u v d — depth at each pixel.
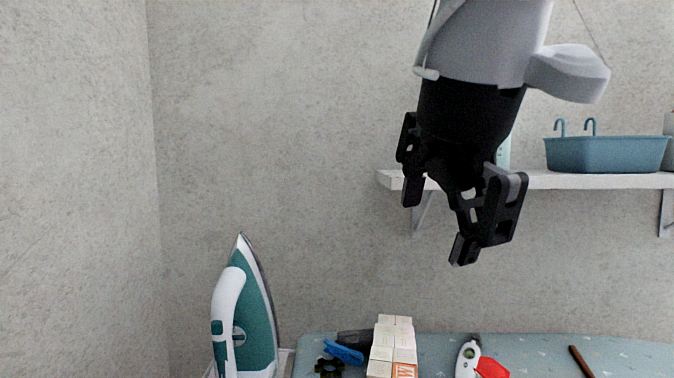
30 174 0.413
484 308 0.727
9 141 0.386
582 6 0.657
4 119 0.381
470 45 0.205
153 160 0.693
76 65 0.488
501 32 0.196
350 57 0.673
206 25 0.669
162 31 0.672
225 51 0.674
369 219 0.709
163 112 0.689
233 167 0.700
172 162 0.701
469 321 0.731
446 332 0.702
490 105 0.220
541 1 0.190
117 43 0.580
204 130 0.692
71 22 0.479
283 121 0.688
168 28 0.671
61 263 0.459
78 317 0.488
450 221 0.707
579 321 0.728
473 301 0.726
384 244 0.714
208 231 0.716
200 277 0.728
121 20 0.591
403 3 0.660
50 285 0.441
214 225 0.714
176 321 0.739
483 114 0.223
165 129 0.693
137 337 0.633
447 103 0.229
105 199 0.547
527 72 0.212
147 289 0.668
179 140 0.695
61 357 0.458
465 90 0.219
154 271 0.694
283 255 0.720
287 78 0.679
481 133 0.231
